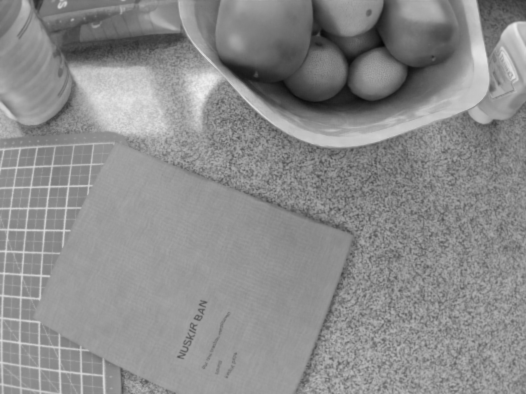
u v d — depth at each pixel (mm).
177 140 477
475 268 440
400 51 407
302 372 398
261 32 351
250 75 390
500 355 408
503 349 410
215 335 408
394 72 437
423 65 419
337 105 487
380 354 409
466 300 428
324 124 423
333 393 395
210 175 465
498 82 426
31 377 382
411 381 400
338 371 403
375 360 407
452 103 376
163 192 452
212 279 425
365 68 439
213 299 419
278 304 420
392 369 404
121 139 473
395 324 419
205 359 399
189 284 423
